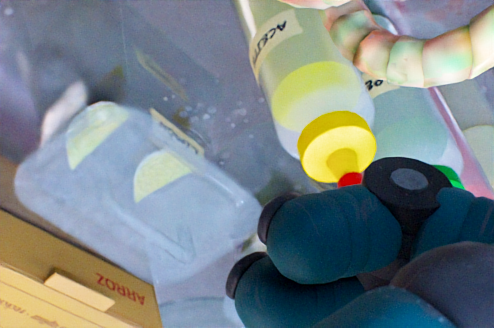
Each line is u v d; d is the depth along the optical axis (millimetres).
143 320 877
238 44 765
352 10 389
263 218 168
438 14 787
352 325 120
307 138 622
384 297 123
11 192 815
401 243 170
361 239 164
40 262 818
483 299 121
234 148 834
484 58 343
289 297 173
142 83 770
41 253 826
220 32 754
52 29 721
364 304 123
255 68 681
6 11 704
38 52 732
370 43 371
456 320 120
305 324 175
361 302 124
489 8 343
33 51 730
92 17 722
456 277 123
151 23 736
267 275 174
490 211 166
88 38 733
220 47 763
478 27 342
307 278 164
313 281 165
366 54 371
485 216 166
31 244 823
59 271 829
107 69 755
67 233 858
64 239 862
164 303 945
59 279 803
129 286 893
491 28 339
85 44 736
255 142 835
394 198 167
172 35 747
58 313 828
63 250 851
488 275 122
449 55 346
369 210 166
